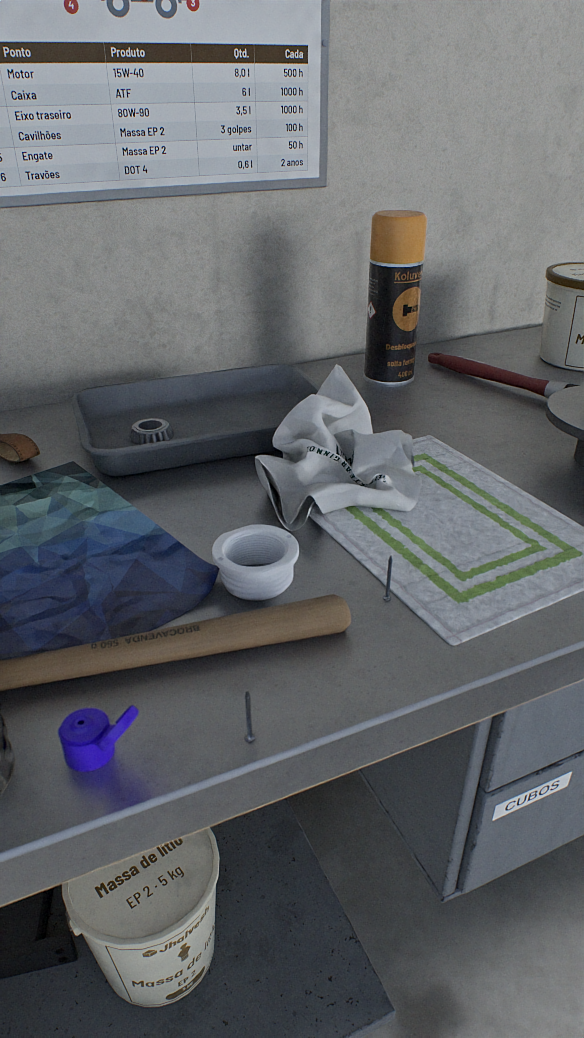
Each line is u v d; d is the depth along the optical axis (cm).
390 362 86.7
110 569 55.0
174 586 53.1
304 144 83.0
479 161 94.5
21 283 78.4
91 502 63.9
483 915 118.5
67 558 56.3
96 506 63.2
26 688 44.2
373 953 113.3
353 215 90.9
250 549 54.8
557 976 110.0
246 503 63.7
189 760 39.4
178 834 39.2
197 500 64.2
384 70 83.4
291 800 138.2
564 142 98.5
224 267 87.2
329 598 48.3
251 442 70.4
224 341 92.0
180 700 43.3
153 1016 90.6
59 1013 90.9
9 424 78.9
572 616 50.0
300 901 103.8
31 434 76.6
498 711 47.1
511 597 51.5
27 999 92.3
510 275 105.9
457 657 46.5
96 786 38.0
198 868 87.0
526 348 101.0
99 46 69.9
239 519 61.4
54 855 35.9
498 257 103.4
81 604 51.3
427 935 115.7
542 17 88.2
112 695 43.7
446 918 118.1
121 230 80.1
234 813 40.4
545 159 98.6
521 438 75.2
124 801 37.1
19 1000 92.2
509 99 91.9
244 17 73.9
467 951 113.5
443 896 70.2
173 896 83.9
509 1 85.5
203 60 74.3
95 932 80.1
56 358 84.1
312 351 98.2
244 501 64.0
